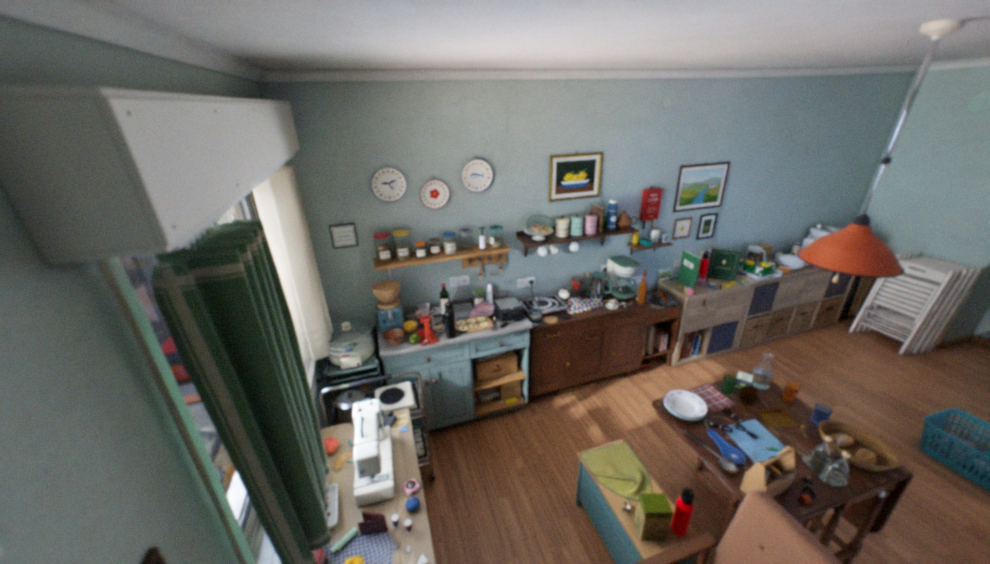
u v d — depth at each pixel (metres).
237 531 1.140
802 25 1.274
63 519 0.607
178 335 0.855
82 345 0.685
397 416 2.248
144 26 0.968
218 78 1.572
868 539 2.291
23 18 0.669
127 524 0.730
